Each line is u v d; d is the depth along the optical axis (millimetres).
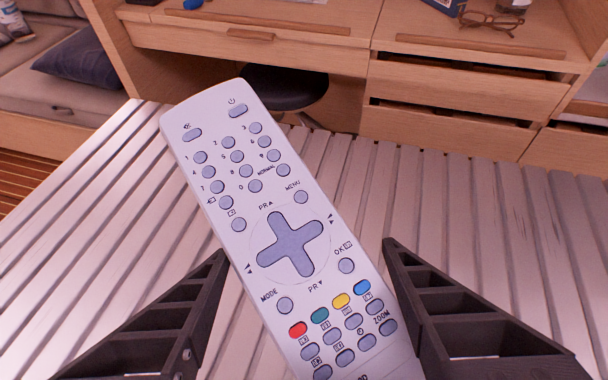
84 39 1139
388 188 501
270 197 152
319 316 133
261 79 1090
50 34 1421
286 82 1075
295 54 793
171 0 864
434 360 94
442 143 871
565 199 481
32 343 365
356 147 562
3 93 1148
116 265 426
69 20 1510
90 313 386
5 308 399
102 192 509
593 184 499
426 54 692
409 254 139
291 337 131
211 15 765
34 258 435
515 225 454
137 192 506
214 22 776
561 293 390
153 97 1044
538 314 375
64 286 408
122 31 875
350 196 493
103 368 106
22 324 383
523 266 414
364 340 130
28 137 1387
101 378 92
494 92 725
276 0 850
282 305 135
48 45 1376
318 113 1618
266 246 144
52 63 1100
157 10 823
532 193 490
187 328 108
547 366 85
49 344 364
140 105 659
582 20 683
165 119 168
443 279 123
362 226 457
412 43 685
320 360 128
